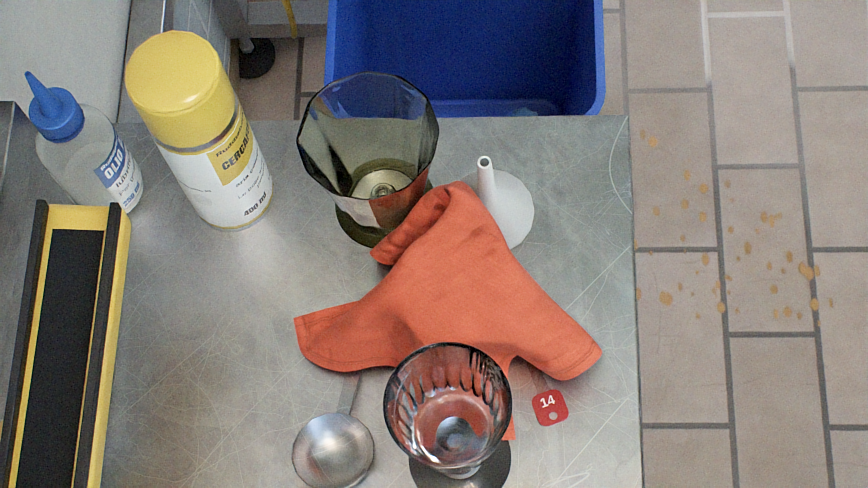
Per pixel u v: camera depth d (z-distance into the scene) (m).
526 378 0.977
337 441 0.968
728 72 2.021
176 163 0.933
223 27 1.975
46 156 0.964
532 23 1.839
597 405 0.966
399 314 0.908
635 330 0.985
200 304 1.019
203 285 1.025
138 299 1.024
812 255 1.902
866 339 1.849
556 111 2.011
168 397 0.993
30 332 0.853
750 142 1.975
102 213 0.884
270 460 0.969
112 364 0.865
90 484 0.825
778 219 1.926
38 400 0.839
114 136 0.982
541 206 1.028
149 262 1.035
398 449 0.965
